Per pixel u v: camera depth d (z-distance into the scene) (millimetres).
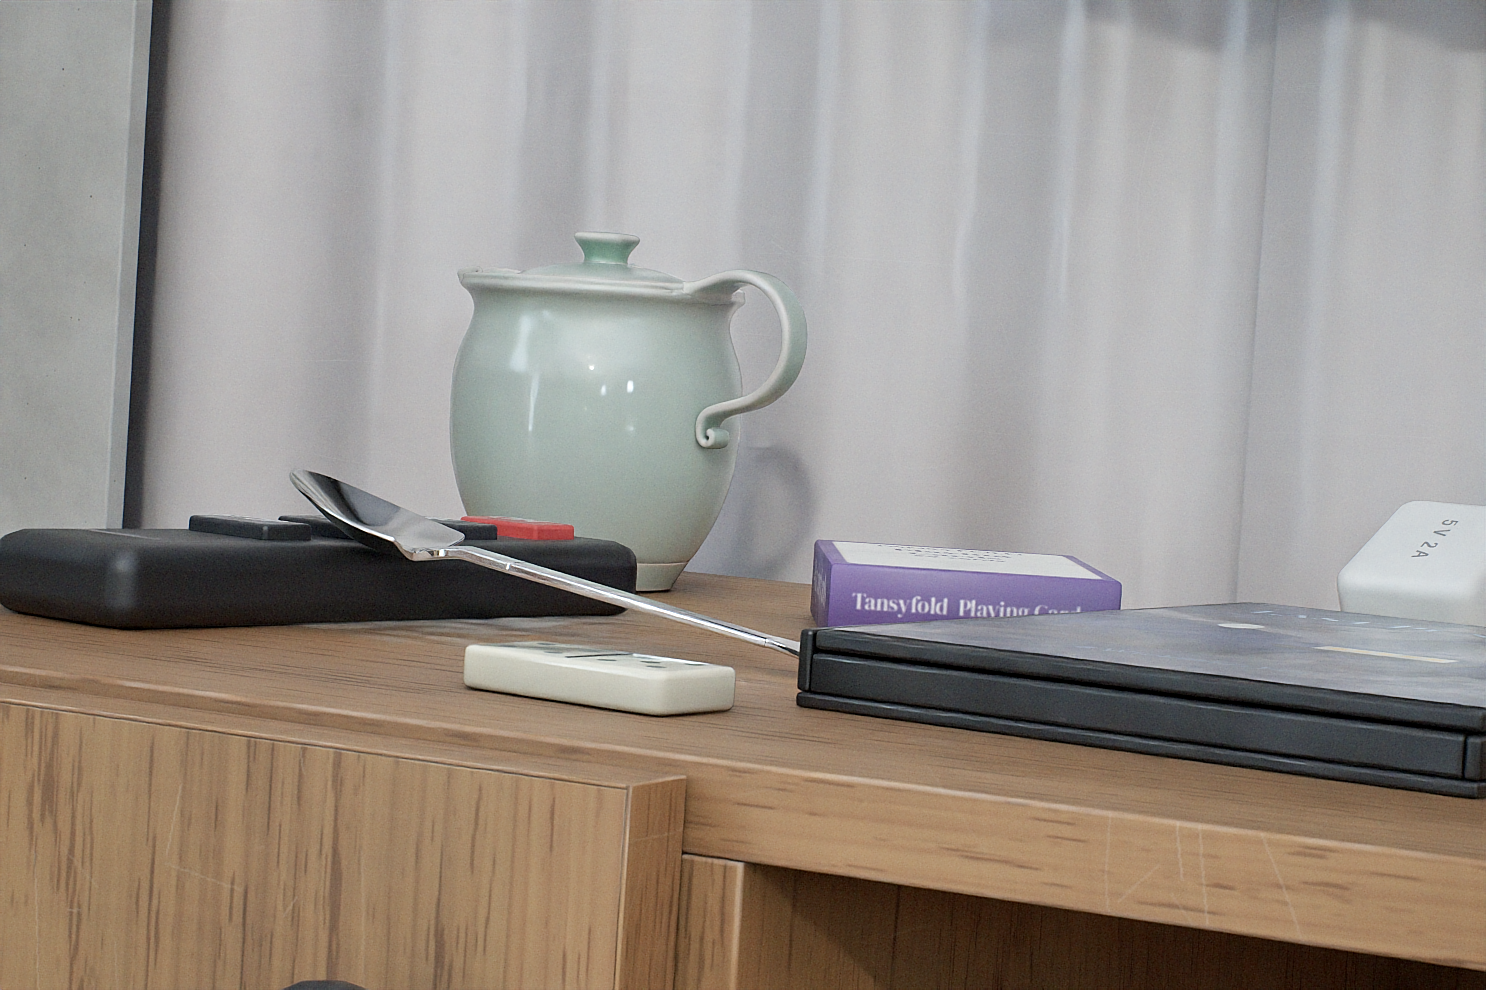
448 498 1040
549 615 786
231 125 1070
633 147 998
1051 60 932
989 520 951
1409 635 707
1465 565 791
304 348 1071
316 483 744
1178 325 929
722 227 999
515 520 803
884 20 960
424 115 1034
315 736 562
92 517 1050
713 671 607
